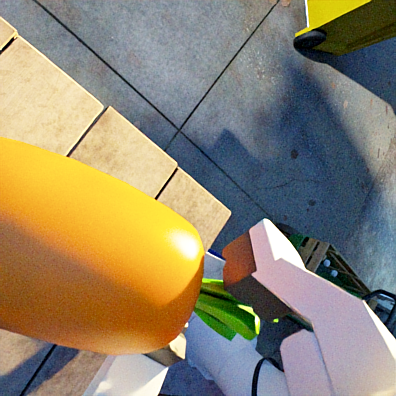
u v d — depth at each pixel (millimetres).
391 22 1251
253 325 62
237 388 431
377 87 2028
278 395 375
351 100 1870
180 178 426
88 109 346
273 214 1632
